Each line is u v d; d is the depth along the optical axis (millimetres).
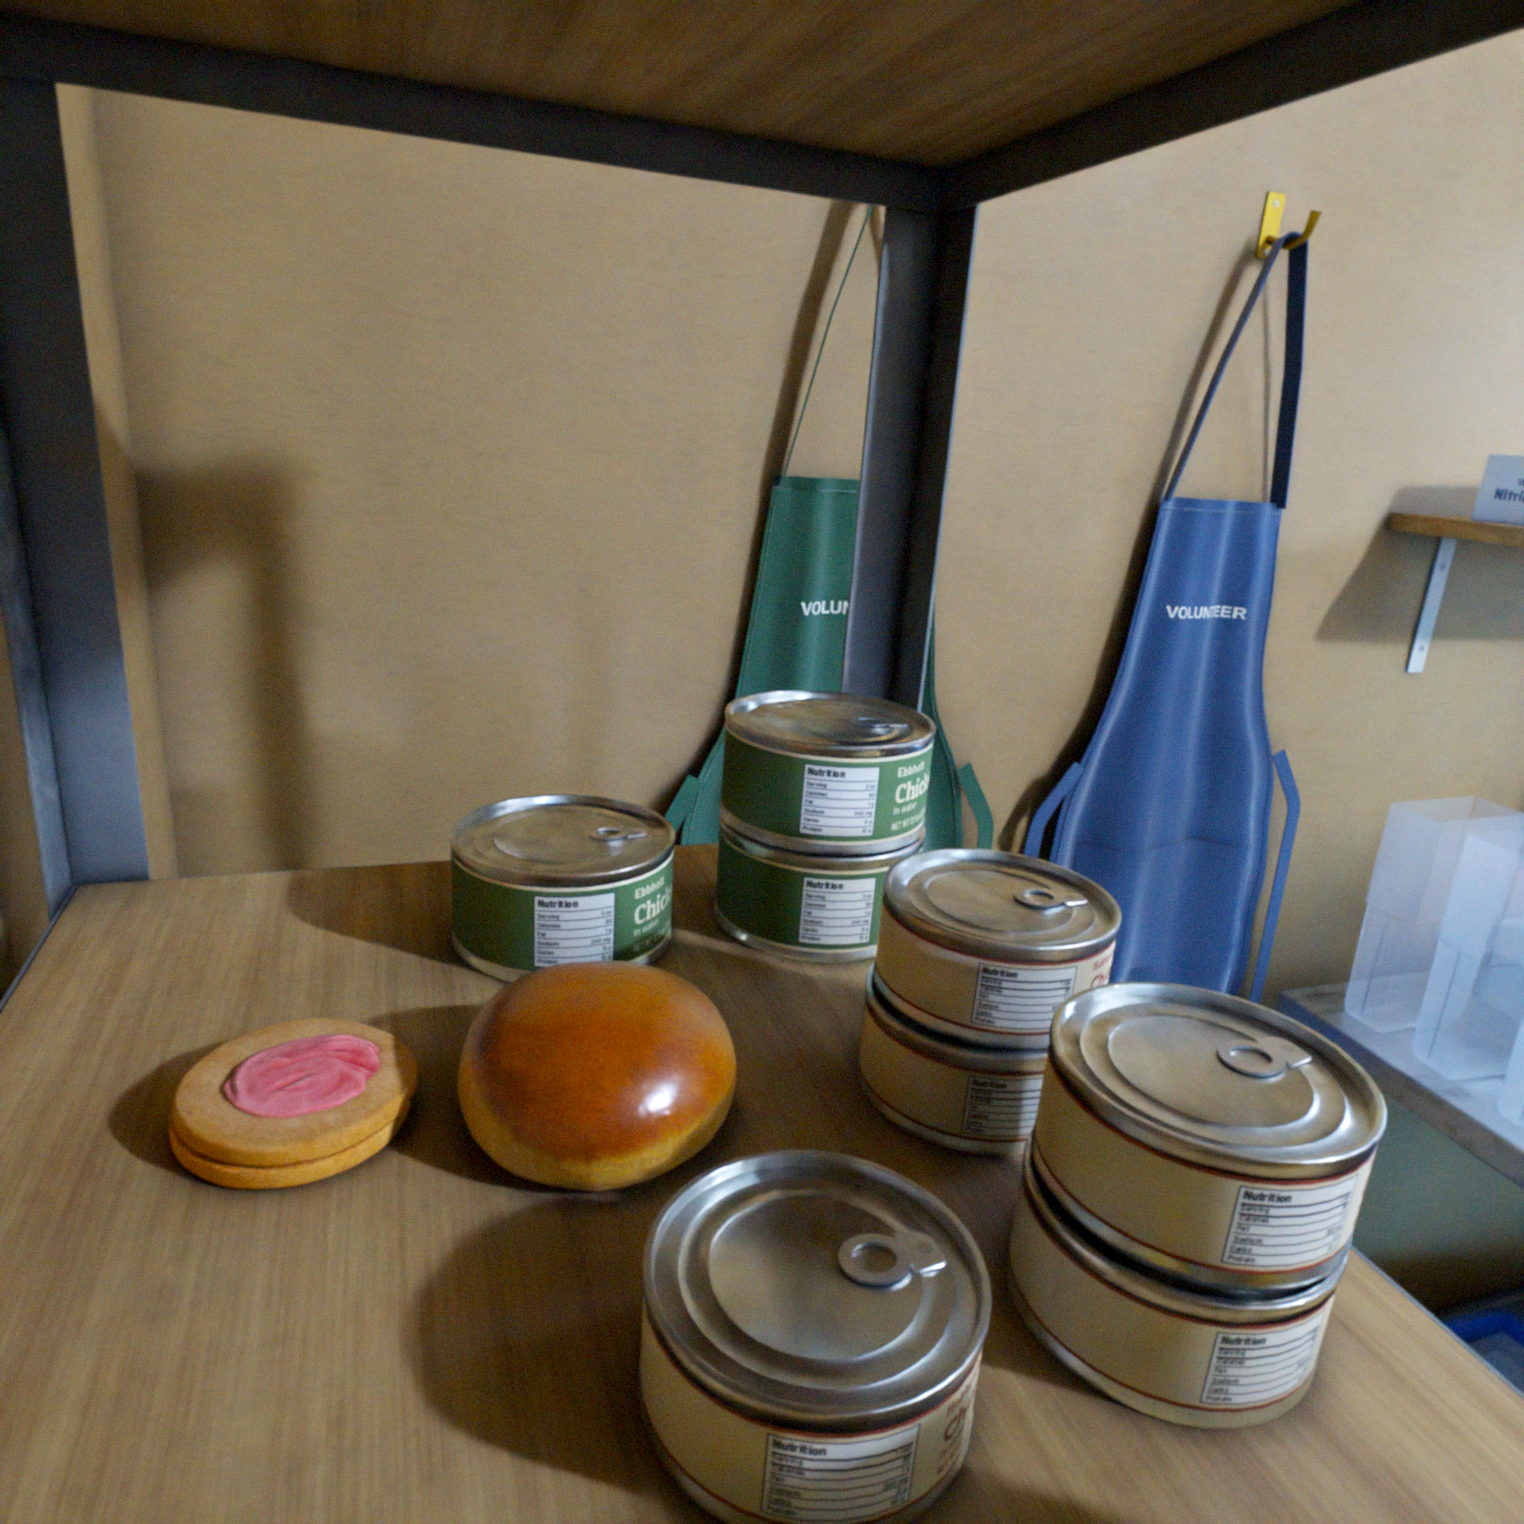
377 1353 275
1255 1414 271
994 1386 278
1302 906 1388
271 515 853
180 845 910
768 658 1021
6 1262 294
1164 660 1163
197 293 791
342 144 791
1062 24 348
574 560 943
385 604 903
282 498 852
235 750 900
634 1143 327
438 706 944
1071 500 1087
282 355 821
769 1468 229
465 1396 264
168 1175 331
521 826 498
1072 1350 282
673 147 501
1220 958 1287
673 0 351
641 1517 238
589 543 942
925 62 392
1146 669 1171
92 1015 411
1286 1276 263
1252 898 1328
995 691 1130
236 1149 323
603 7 361
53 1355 267
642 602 975
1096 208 998
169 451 817
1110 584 1135
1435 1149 1660
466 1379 269
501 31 391
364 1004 432
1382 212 1100
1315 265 1094
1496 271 1171
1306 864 1366
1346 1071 296
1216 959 1289
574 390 898
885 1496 234
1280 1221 257
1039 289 1005
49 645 485
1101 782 1197
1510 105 1110
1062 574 1111
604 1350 280
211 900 510
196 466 826
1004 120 456
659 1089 335
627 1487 245
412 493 882
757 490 977
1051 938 364
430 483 884
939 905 384
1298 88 339
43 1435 247
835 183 530
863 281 949
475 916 457
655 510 952
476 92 469
